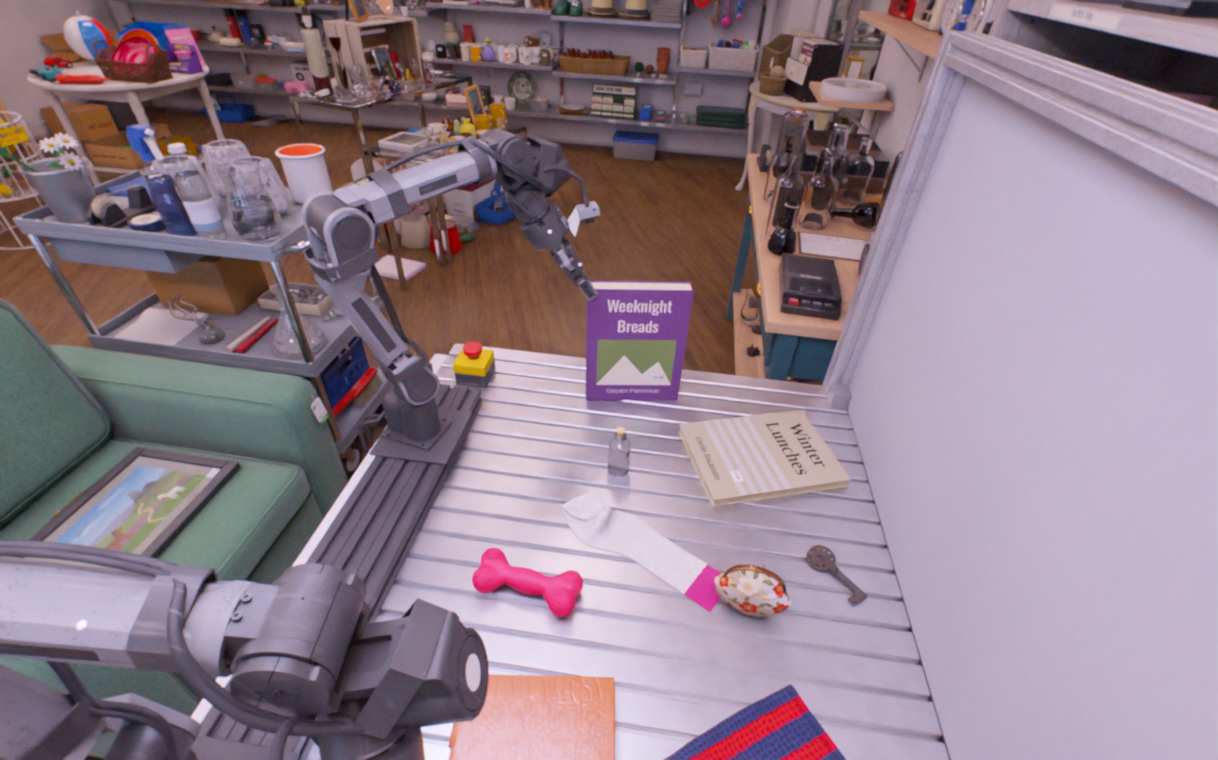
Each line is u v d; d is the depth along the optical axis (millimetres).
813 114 3748
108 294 2853
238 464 1405
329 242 715
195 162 1490
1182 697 411
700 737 677
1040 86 613
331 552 830
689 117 4677
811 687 745
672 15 4242
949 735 693
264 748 625
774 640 802
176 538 1248
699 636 794
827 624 816
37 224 1450
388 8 3260
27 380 1261
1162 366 459
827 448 1075
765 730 696
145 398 1415
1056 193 614
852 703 731
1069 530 538
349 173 4384
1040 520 579
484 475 1013
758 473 1017
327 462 1557
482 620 800
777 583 768
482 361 1191
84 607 328
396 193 761
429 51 4852
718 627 805
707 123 4665
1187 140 415
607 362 1130
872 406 1064
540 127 5216
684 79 4798
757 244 1727
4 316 1237
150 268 1519
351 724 366
